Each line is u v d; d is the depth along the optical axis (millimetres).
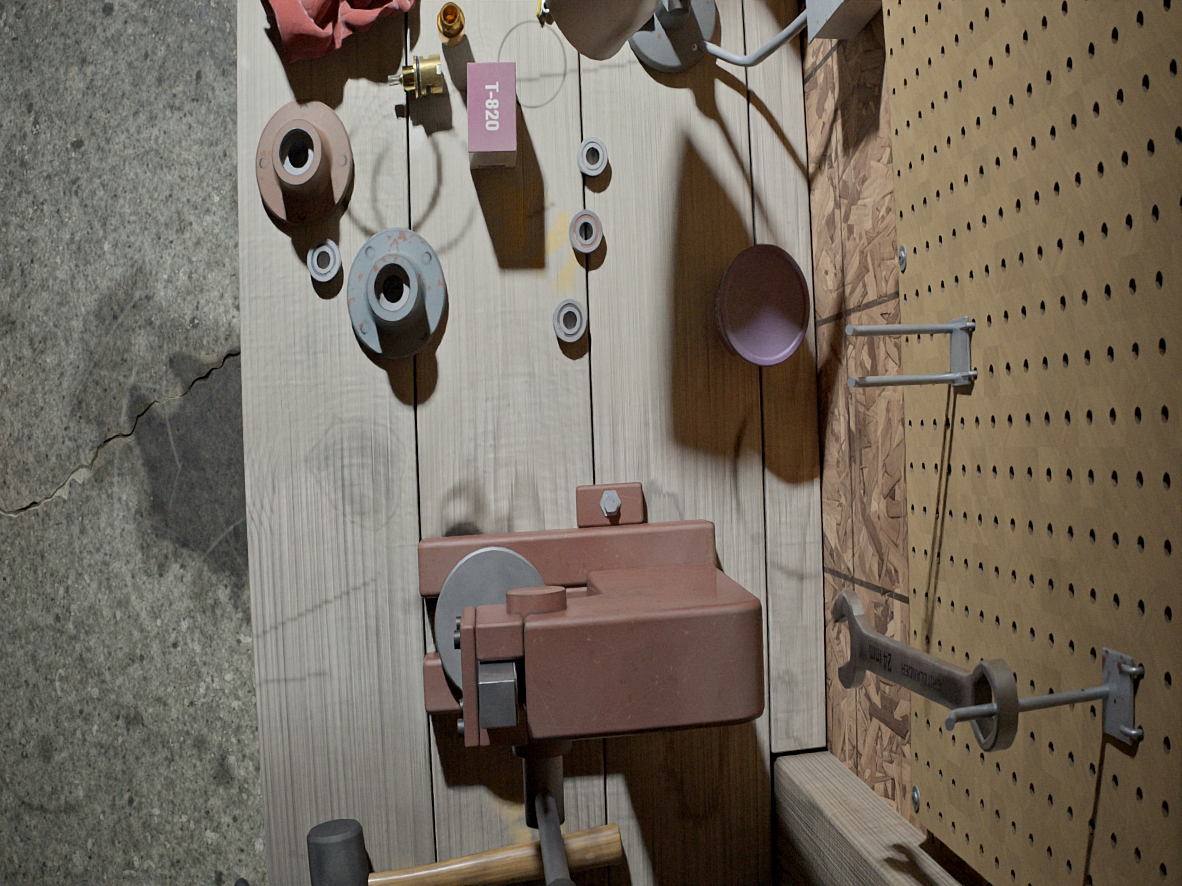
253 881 1903
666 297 1171
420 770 1154
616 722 833
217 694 1894
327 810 1145
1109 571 569
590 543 1120
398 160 1143
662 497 1173
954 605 787
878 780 1034
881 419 1000
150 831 1885
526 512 1160
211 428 1887
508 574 1099
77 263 1859
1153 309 516
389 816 1151
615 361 1167
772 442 1183
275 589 1137
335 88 1136
